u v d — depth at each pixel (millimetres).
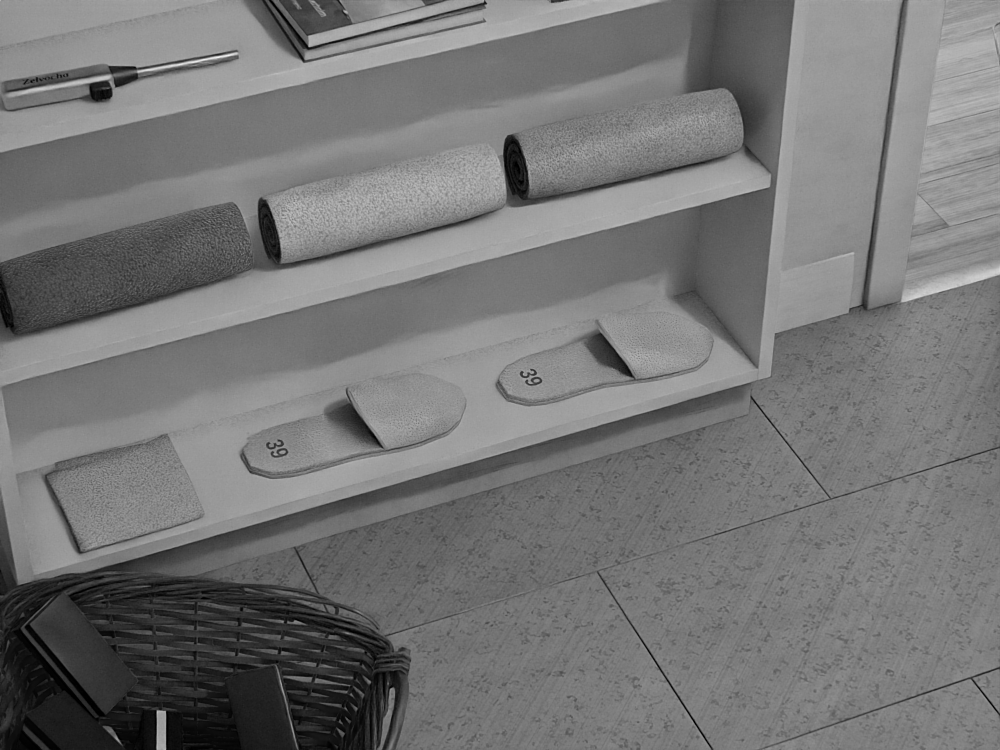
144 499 2487
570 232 2442
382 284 2381
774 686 2437
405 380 2597
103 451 2551
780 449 2725
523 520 2633
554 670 2456
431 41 2220
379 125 2447
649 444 2732
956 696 2426
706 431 2750
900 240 2871
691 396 2653
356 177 2367
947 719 2402
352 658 2317
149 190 2379
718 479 2685
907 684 2439
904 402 2790
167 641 2332
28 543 2451
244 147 2394
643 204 2464
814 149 2737
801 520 2632
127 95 2143
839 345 2873
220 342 2539
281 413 2612
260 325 2547
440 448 2566
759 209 2559
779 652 2475
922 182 3142
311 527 2593
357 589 2549
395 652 2270
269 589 2549
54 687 2366
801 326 2902
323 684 2326
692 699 2424
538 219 2444
